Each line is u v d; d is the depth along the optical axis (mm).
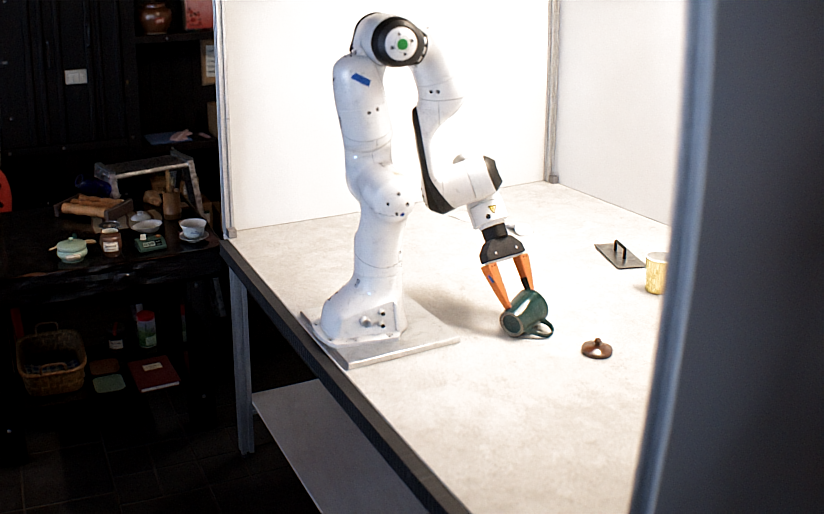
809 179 720
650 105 2279
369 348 1582
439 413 1350
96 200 2878
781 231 714
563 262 2016
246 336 2390
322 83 2405
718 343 704
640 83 2313
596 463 1160
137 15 4065
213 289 3438
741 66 649
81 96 3932
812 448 830
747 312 715
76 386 2596
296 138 2403
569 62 2634
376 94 1552
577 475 1136
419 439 1274
